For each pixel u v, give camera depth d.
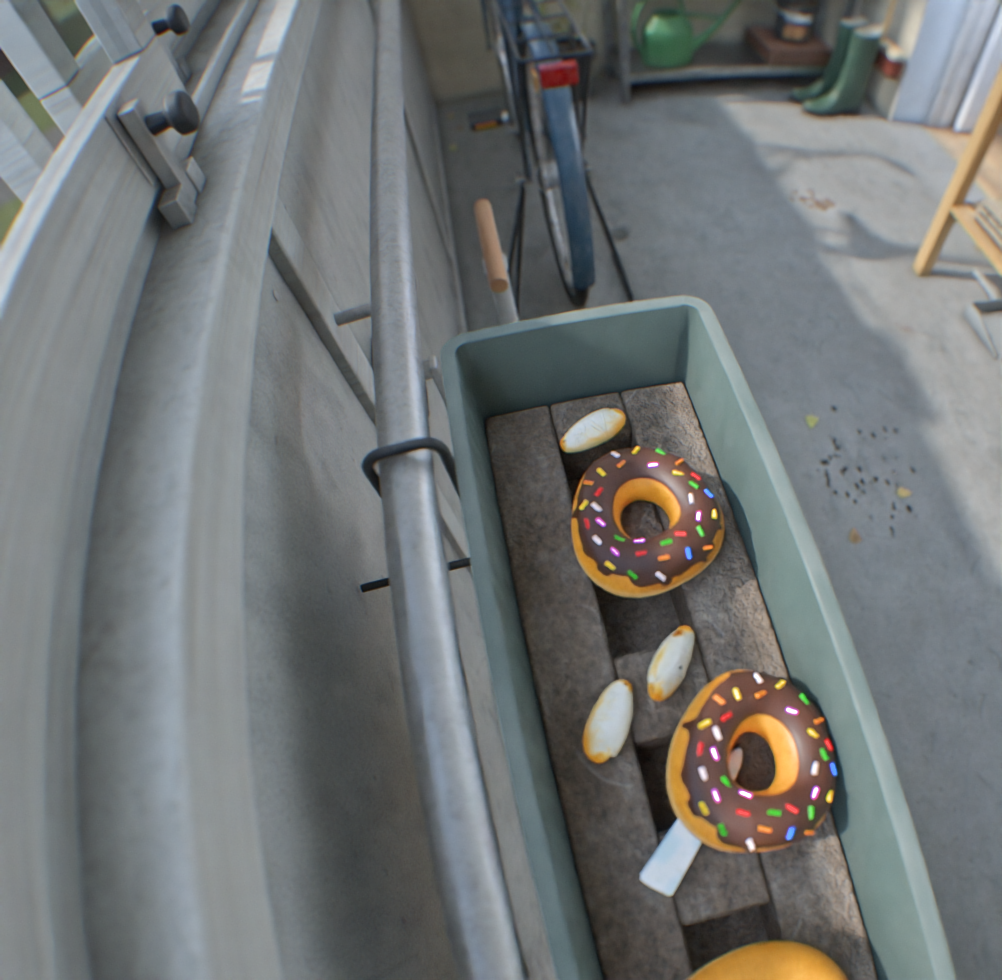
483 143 1.812
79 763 0.155
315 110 0.460
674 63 1.778
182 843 0.150
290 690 0.289
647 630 0.409
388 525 0.285
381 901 0.329
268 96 0.277
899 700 1.220
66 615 0.162
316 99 0.465
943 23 1.471
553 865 0.259
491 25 1.590
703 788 0.280
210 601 0.188
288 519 0.324
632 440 0.410
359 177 0.619
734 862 0.320
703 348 0.360
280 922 0.225
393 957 0.321
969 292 1.576
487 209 0.836
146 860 0.147
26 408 0.142
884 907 0.286
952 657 1.246
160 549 0.176
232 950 0.153
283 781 0.261
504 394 0.390
